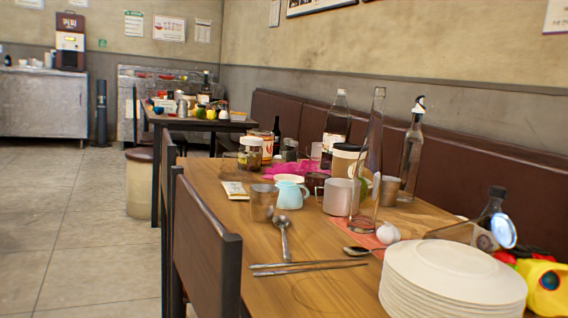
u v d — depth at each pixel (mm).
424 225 1019
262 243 822
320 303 625
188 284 694
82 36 4364
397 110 2026
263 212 925
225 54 5213
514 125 1429
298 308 605
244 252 773
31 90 4271
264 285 661
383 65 2140
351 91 2422
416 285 565
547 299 684
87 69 4879
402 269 599
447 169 1597
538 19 1352
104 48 4900
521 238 1302
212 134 3742
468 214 1500
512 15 1442
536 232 1256
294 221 963
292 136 2994
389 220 1031
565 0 1267
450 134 1633
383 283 645
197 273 635
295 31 3191
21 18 4513
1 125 4219
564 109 1268
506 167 1355
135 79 4510
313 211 1048
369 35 2260
